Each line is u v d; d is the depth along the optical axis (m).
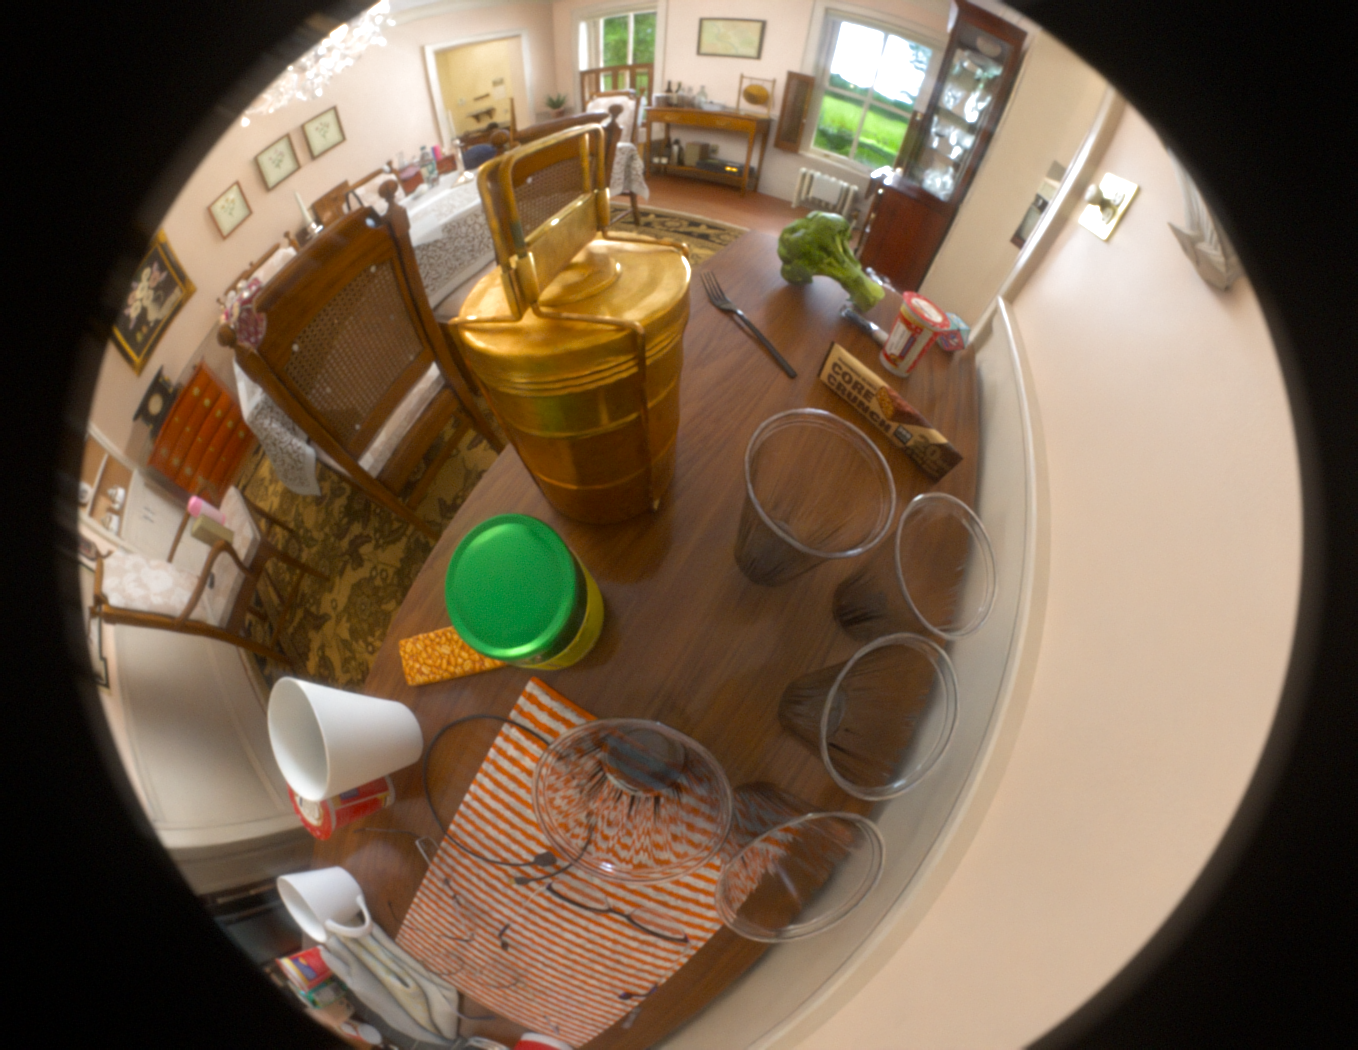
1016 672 0.186
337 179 0.794
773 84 1.204
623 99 0.971
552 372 0.154
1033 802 0.114
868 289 0.427
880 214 1.118
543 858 0.210
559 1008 0.126
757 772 0.267
